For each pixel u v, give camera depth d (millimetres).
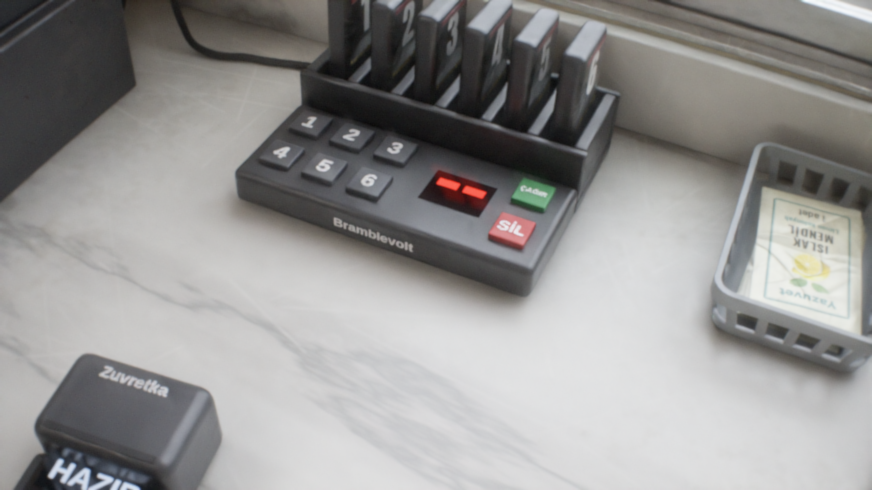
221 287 550
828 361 515
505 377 511
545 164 585
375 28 587
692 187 635
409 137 614
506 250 541
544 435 484
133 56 725
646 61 633
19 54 562
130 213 593
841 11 585
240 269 561
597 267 576
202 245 574
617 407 499
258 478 457
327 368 510
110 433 416
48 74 595
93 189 608
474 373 513
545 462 472
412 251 559
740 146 645
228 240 579
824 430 490
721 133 645
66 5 587
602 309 551
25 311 528
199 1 770
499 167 594
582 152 570
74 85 625
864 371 522
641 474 468
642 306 553
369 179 574
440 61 594
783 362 525
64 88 616
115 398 431
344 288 554
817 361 520
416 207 564
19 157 596
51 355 505
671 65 627
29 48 569
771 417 496
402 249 562
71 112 632
